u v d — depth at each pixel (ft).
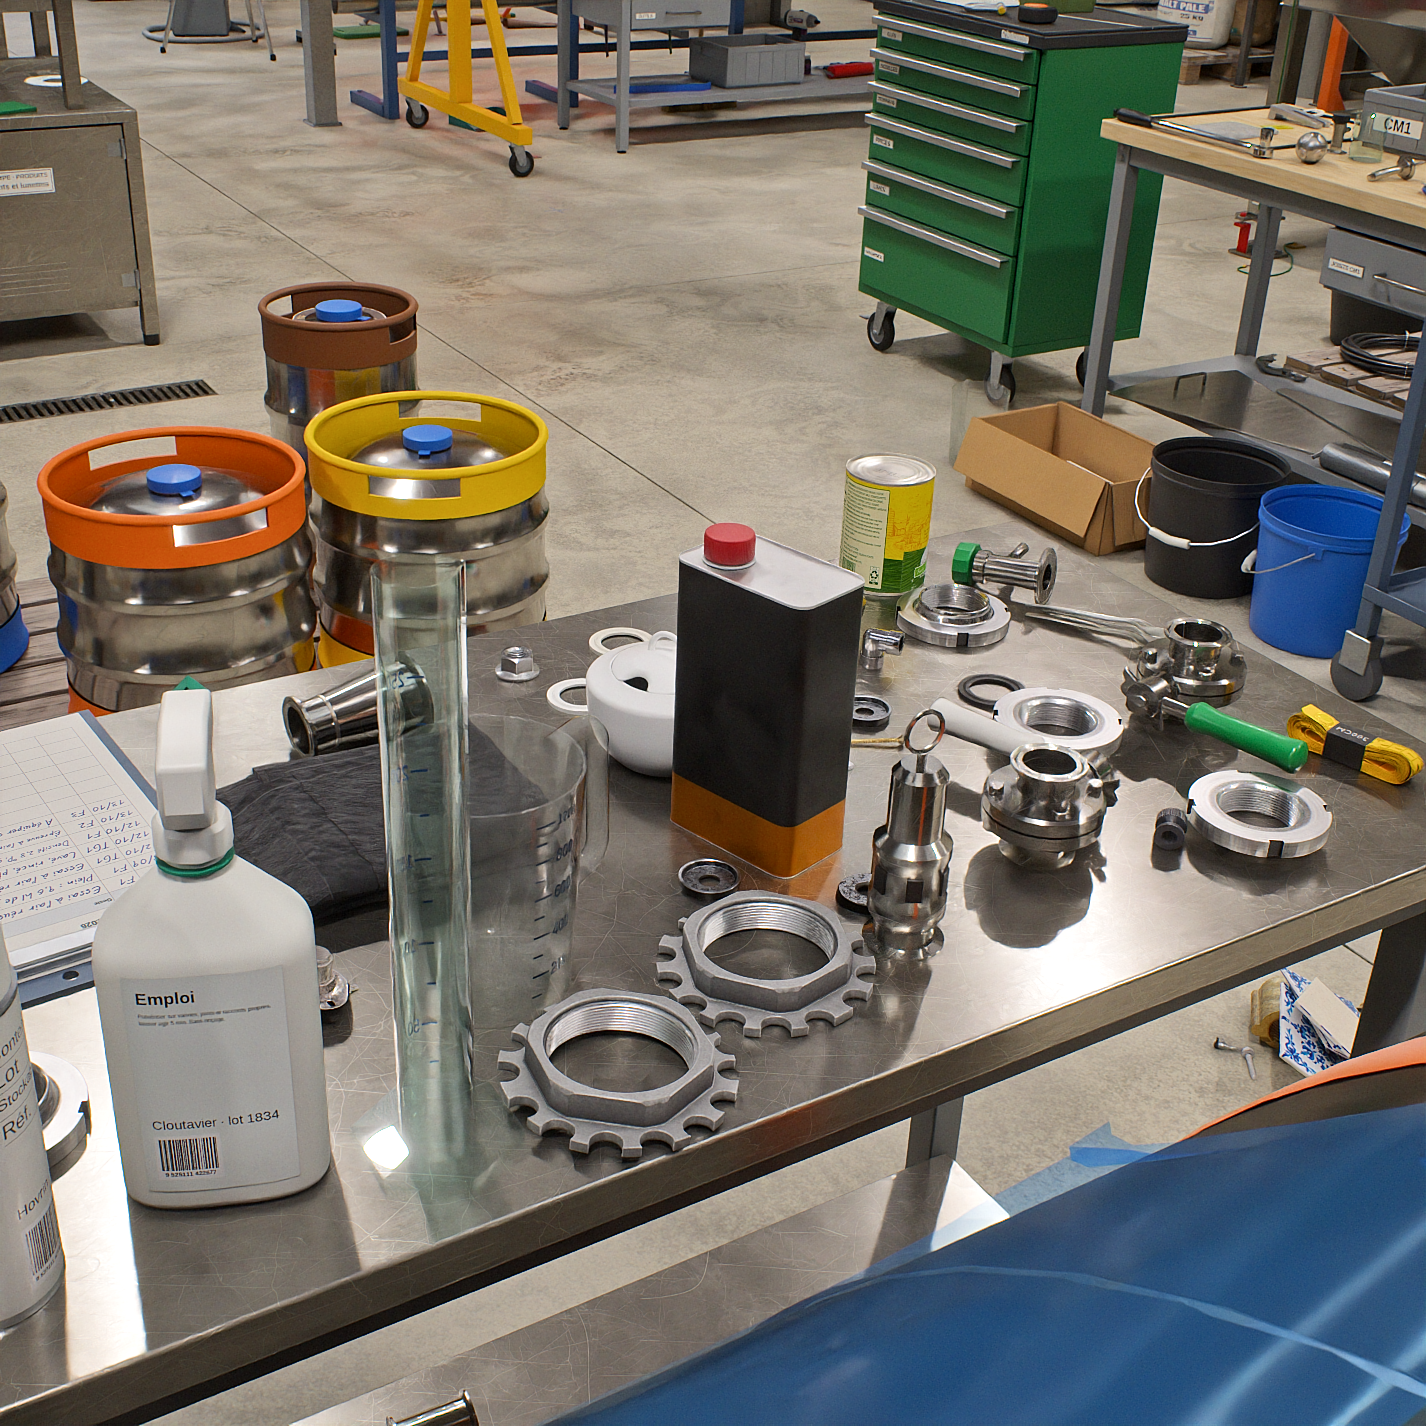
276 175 22.517
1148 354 17.374
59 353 16.070
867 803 4.132
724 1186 3.377
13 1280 2.679
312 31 24.660
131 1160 2.883
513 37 33.008
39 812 3.935
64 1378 2.628
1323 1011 7.887
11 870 3.737
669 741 4.074
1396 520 10.621
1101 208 15.136
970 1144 7.507
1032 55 14.248
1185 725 4.523
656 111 27.261
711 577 3.684
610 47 27.215
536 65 30.443
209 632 8.759
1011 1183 7.314
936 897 3.566
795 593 3.619
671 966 3.522
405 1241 2.890
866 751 4.343
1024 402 15.962
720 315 17.942
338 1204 2.956
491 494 9.265
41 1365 2.646
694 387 15.956
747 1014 3.400
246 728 4.319
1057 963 3.620
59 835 3.859
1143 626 4.866
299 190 21.867
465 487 9.167
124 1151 2.883
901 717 4.500
